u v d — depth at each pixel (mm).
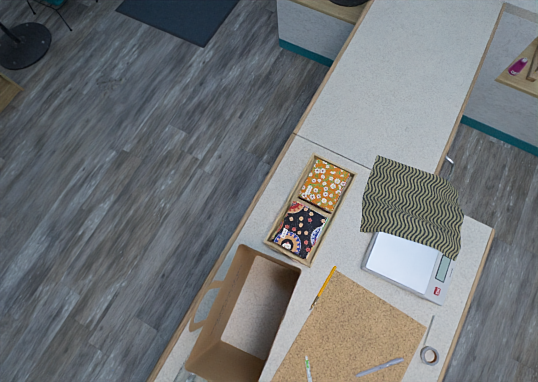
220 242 1853
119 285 1804
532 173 1893
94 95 2204
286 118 2078
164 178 1990
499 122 1849
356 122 1035
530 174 1891
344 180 938
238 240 936
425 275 839
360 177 977
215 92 2164
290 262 910
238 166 1991
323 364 824
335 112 1049
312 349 837
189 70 2229
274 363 833
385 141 1010
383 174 976
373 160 992
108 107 2168
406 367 813
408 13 1162
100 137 2100
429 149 995
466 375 1589
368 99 1059
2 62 2310
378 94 1063
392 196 953
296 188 954
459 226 917
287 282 894
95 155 2061
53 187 2007
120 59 2288
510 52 1328
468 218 924
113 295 1789
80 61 2301
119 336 1721
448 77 1071
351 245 917
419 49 1111
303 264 905
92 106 2177
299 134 1031
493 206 1843
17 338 1740
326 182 937
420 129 1017
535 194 1853
